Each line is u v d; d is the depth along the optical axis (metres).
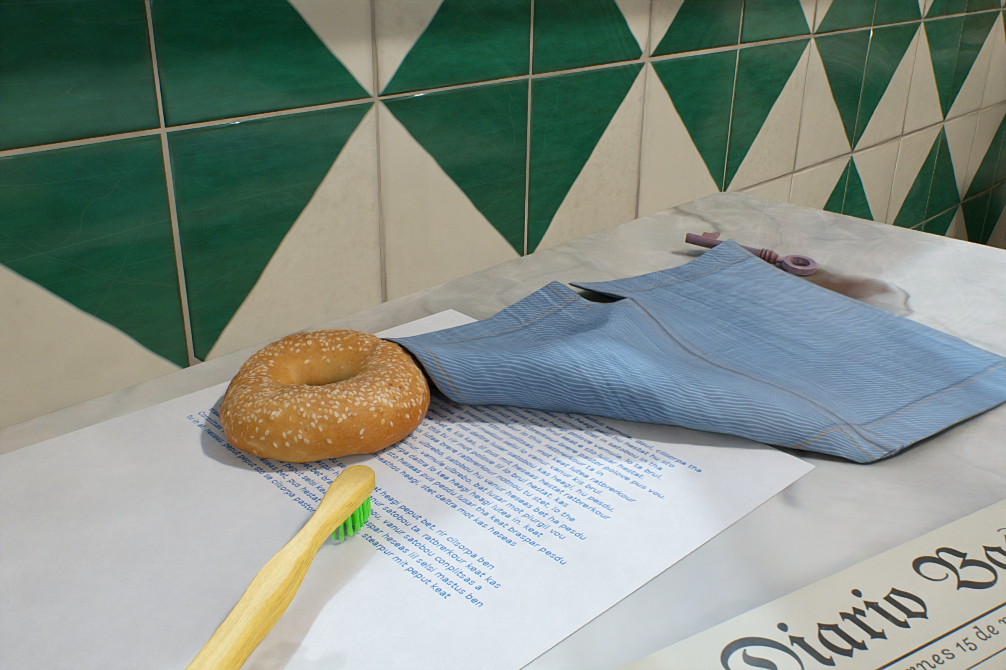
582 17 0.740
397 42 0.616
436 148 0.668
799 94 1.032
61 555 0.317
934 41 1.264
